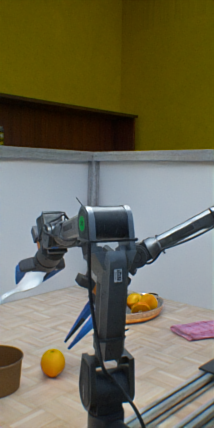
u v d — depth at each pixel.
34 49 2.819
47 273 1.255
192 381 1.123
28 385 1.149
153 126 3.238
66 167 2.036
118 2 3.337
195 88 2.997
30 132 2.798
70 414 1.018
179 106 3.085
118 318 0.764
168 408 1.025
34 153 1.856
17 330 1.532
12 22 2.691
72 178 2.069
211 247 1.779
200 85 2.972
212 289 1.787
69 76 3.043
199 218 1.149
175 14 3.071
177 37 3.069
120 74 3.411
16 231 1.856
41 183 1.935
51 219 1.101
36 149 1.851
